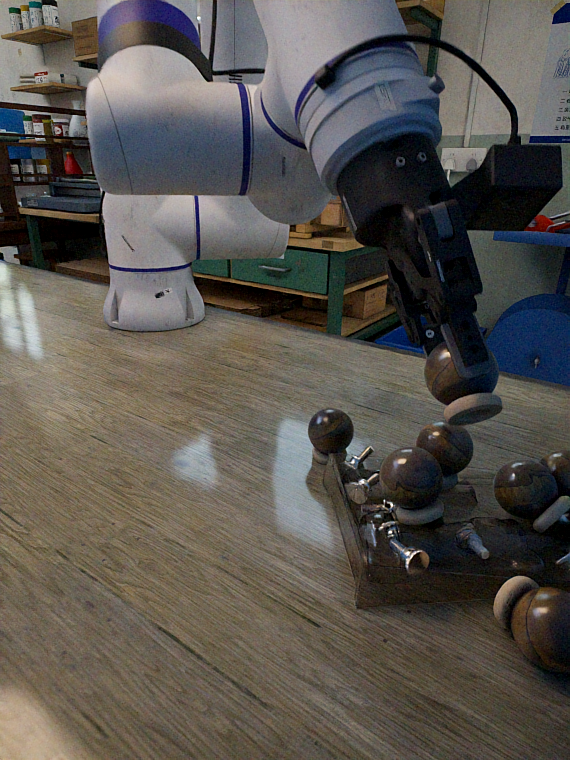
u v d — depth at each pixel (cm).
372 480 43.3
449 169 201.7
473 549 37.9
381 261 210.5
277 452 55.7
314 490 49.3
